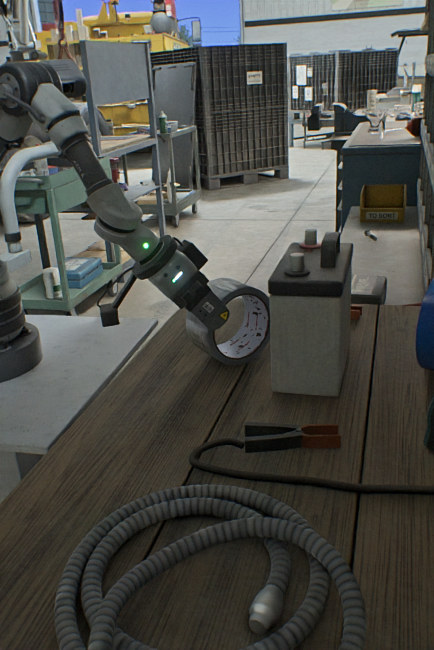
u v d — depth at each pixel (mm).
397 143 2371
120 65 4054
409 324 997
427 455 665
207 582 518
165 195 5926
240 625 476
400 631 462
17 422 877
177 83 7312
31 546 569
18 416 893
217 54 6945
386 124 3111
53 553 559
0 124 811
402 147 2323
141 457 692
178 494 605
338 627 469
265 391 818
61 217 6404
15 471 1082
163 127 5333
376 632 462
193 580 520
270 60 7271
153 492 633
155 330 3423
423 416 738
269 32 19924
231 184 7566
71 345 1122
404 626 466
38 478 666
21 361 1012
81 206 4113
